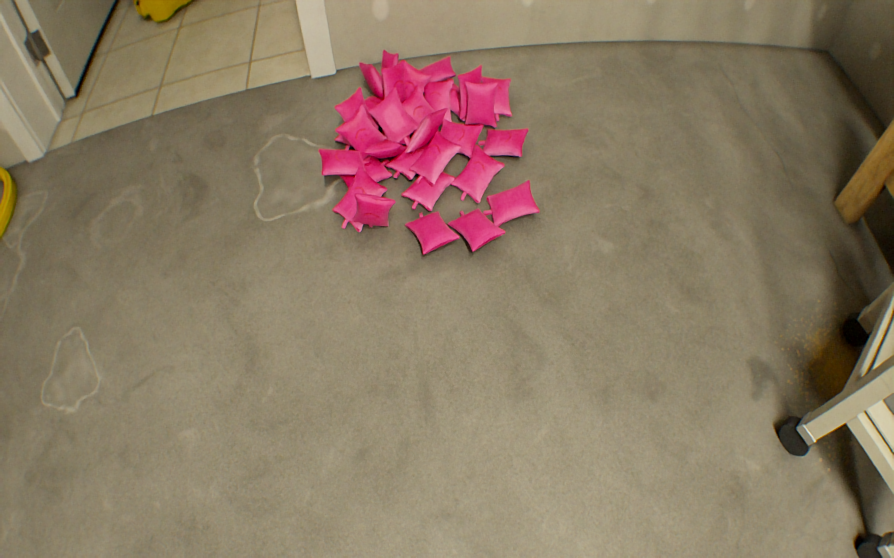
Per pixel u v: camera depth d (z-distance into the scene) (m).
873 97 1.289
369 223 0.950
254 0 1.448
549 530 0.723
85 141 1.144
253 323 0.887
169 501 0.721
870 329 0.799
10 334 0.853
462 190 1.032
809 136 1.192
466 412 0.816
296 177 1.059
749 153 1.135
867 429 0.577
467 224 0.956
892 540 0.577
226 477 0.749
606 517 0.730
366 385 0.835
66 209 1.026
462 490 0.754
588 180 1.065
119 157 1.106
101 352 0.846
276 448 0.777
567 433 0.798
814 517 0.705
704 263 0.965
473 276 0.942
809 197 1.073
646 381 0.842
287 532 0.713
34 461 0.726
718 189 1.068
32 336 0.854
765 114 1.221
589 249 0.976
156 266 0.945
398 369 0.851
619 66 1.277
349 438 0.790
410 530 0.722
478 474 0.766
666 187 1.063
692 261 0.967
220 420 0.795
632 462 0.773
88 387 0.809
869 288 0.943
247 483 0.746
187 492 0.732
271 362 0.851
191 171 1.073
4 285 0.915
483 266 0.953
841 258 0.983
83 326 0.872
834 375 0.838
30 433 0.752
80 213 1.018
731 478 0.752
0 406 0.771
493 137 1.081
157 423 0.786
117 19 1.468
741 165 1.112
